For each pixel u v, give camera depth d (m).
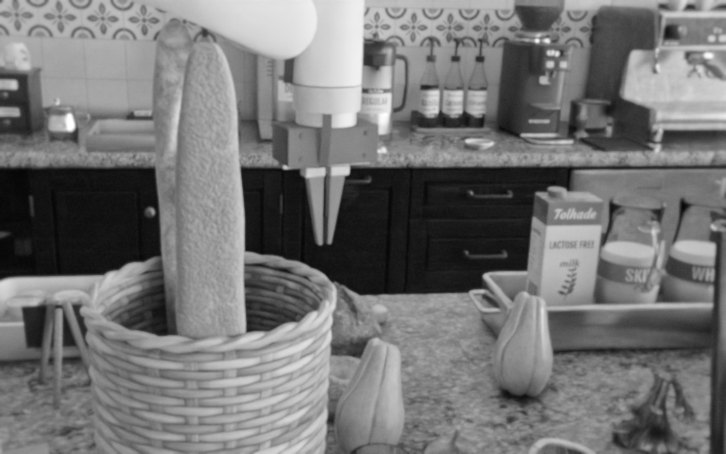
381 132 2.944
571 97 3.490
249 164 2.681
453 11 3.319
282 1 0.770
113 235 2.724
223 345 0.681
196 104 0.605
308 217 2.800
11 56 2.885
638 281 1.309
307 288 0.858
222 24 0.758
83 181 2.660
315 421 0.783
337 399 1.051
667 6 3.241
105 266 2.750
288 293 0.880
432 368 1.217
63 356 1.215
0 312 1.292
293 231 2.804
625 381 1.200
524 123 3.107
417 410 1.096
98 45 3.170
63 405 1.089
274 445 0.739
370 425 0.945
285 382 0.728
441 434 1.041
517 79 3.079
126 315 0.848
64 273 2.738
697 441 1.052
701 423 1.095
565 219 1.282
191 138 0.615
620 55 3.174
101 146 2.641
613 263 1.320
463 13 3.327
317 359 0.760
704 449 1.034
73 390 1.127
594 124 3.188
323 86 0.866
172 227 0.837
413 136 3.067
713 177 2.967
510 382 1.119
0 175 3.246
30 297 1.246
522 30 3.178
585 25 3.411
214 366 0.689
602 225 2.960
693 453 1.024
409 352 1.267
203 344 0.679
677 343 1.309
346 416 0.952
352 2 0.852
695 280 1.330
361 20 0.872
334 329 1.215
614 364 1.252
